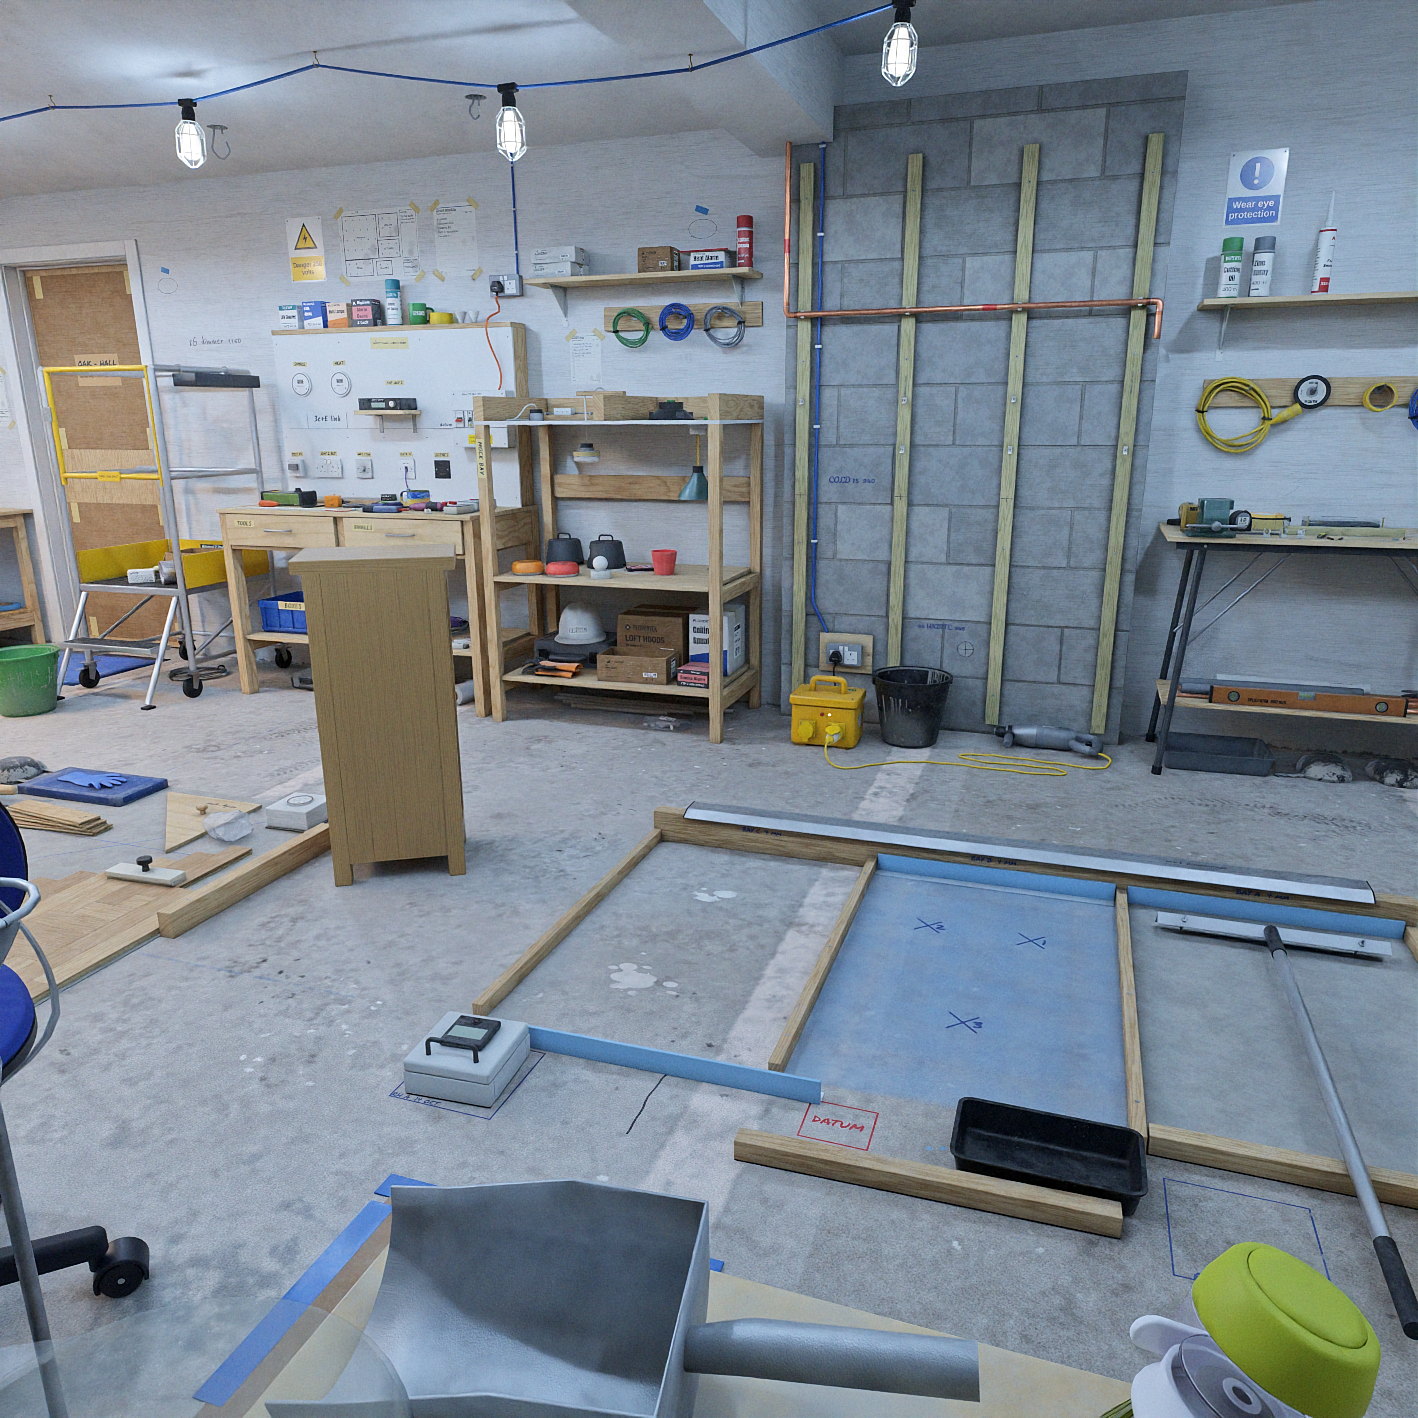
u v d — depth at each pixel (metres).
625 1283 0.521
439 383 4.662
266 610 4.888
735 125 3.640
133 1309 1.525
